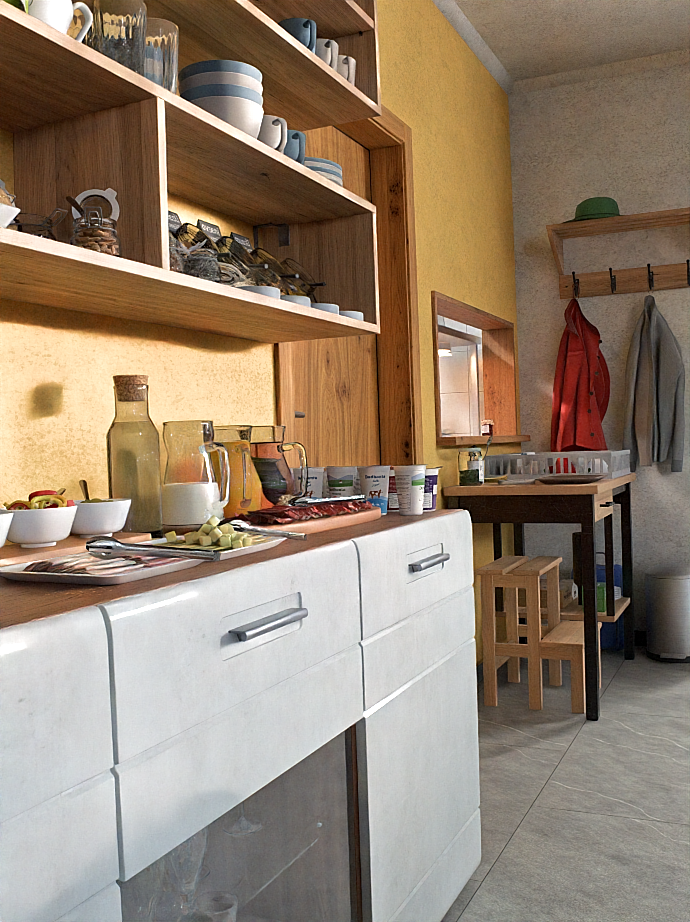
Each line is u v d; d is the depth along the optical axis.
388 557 1.544
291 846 1.495
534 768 2.649
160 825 0.957
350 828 1.447
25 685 0.790
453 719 1.832
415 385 3.032
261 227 2.138
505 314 4.158
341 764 1.451
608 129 4.133
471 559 1.965
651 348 3.968
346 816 1.449
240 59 1.739
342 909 1.458
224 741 1.074
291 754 1.220
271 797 1.508
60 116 1.384
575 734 2.939
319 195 1.891
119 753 0.901
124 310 1.590
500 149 4.167
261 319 1.768
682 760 2.656
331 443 2.736
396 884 1.542
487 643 3.294
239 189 1.824
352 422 2.876
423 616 1.690
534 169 4.285
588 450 4.142
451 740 1.818
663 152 4.034
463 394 4.469
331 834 1.462
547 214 4.266
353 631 1.409
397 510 1.985
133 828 0.917
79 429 1.578
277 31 1.633
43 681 0.810
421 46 3.230
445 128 3.448
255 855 1.525
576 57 4.006
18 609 0.885
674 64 3.997
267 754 1.163
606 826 2.226
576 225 3.964
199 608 1.036
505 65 4.077
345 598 1.386
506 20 3.627
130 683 0.920
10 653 0.778
